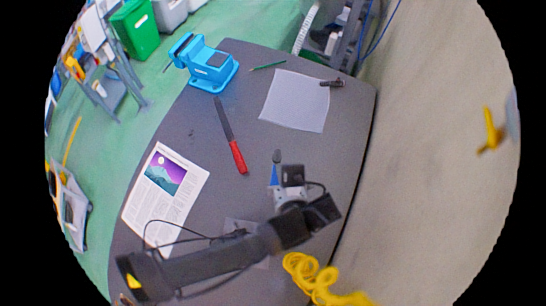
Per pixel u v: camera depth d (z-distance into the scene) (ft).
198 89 2.544
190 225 1.891
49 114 4.521
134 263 0.605
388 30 3.022
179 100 2.464
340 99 2.614
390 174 1.521
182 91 2.521
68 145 4.771
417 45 1.600
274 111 2.473
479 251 0.296
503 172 0.332
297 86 2.641
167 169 2.103
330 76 2.756
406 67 1.835
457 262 0.407
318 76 2.738
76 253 2.773
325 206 1.122
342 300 0.446
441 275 0.456
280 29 7.394
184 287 1.579
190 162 2.161
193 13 7.611
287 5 8.234
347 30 3.773
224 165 2.181
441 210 0.717
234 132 2.338
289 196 1.369
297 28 7.491
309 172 2.214
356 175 2.229
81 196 3.439
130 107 5.674
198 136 2.289
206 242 1.838
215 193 2.055
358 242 1.521
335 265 1.711
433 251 0.619
